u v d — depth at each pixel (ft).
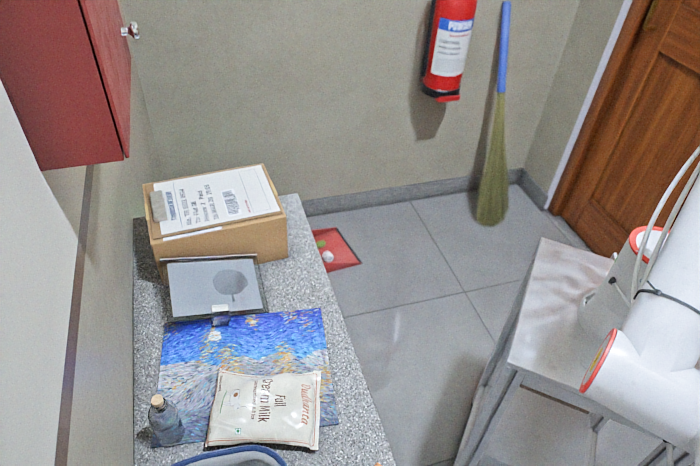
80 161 1.762
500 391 3.323
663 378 1.622
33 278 1.515
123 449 2.201
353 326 6.244
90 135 1.710
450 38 5.767
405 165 7.571
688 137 5.646
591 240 7.369
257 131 6.468
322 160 7.070
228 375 2.594
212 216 3.013
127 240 3.186
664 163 6.007
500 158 7.129
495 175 7.252
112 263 2.638
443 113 7.124
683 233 1.772
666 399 1.601
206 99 5.982
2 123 1.473
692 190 1.861
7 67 1.494
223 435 2.346
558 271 3.687
